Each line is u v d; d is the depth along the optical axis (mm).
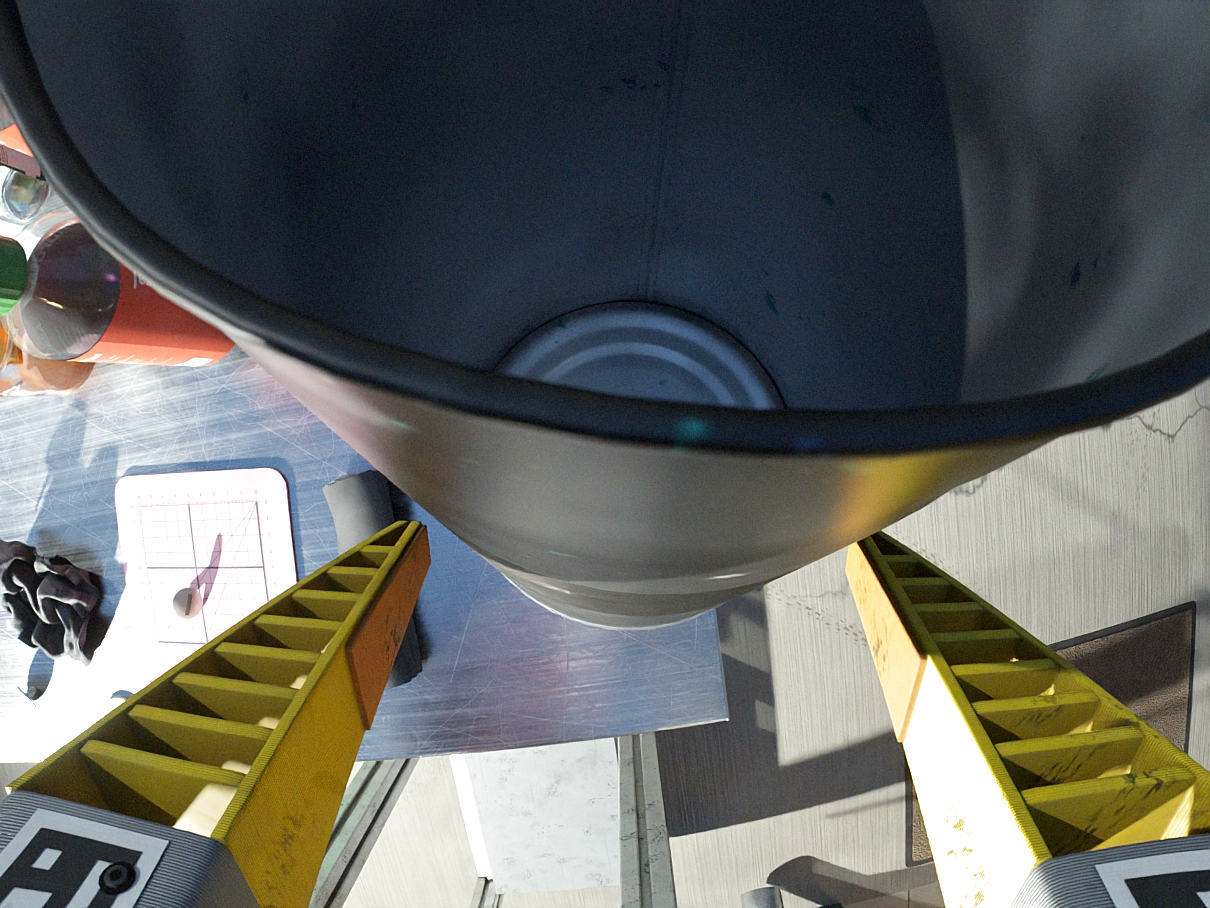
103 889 56
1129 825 73
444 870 1348
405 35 105
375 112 111
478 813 1075
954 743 87
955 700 89
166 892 58
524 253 194
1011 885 66
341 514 415
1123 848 61
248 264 75
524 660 453
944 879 84
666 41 131
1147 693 1318
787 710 1321
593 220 193
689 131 157
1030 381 77
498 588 449
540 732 456
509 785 1071
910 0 97
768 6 116
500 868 1083
